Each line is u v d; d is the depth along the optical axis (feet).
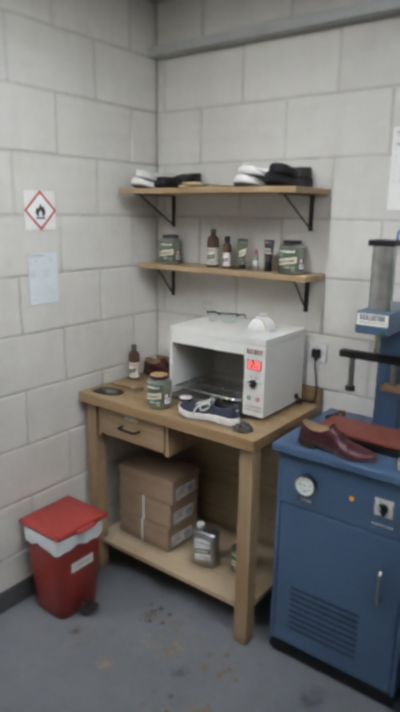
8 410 7.802
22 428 8.034
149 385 7.915
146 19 8.685
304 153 7.801
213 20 8.265
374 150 7.237
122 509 9.350
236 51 8.136
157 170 9.376
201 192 7.742
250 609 7.629
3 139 7.116
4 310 7.509
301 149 7.816
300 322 8.302
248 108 8.183
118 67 8.398
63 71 7.657
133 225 9.146
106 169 8.519
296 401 8.294
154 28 8.844
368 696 6.908
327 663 7.147
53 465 8.596
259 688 7.004
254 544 7.428
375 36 6.984
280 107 7.889
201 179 8.886
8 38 6.959
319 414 8.387
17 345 7.755
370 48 7.044
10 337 7.660
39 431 8.286
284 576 7.279
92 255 8.564
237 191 7.403
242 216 8.570
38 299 7.896
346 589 6.763
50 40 7.426
